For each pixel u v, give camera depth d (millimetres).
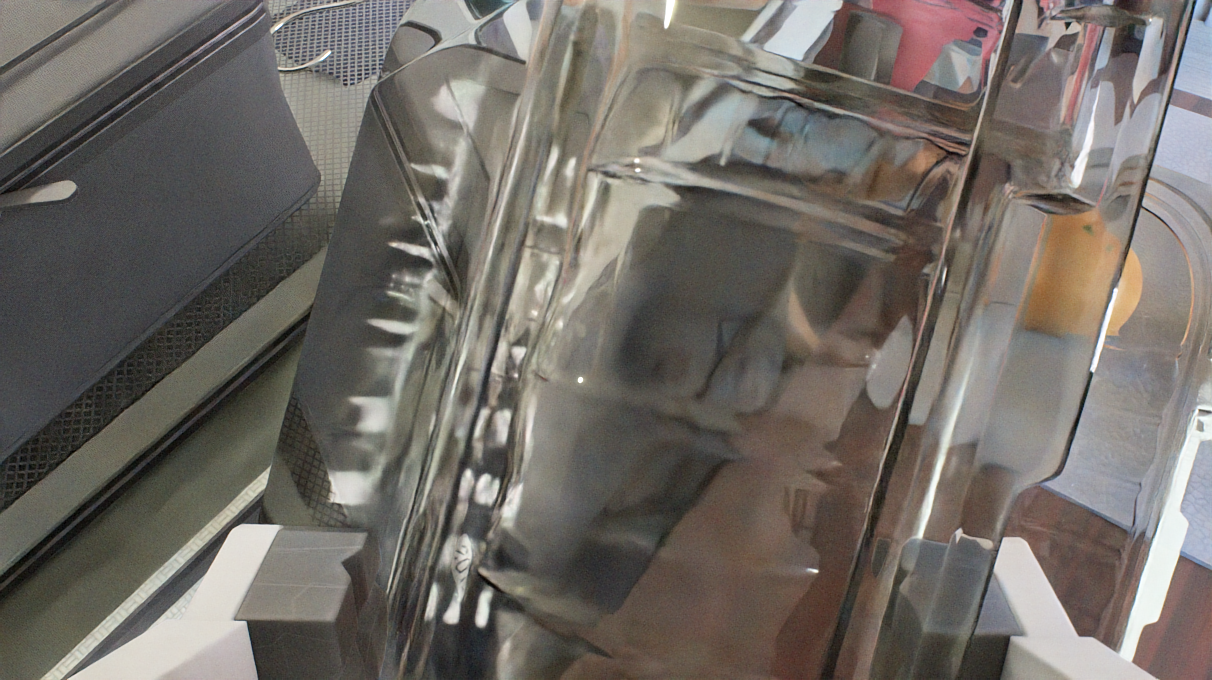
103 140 418
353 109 627
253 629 97
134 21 433
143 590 364
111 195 436
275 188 518
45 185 388
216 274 504
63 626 423
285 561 104
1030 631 94
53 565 440
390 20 647
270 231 523
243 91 472
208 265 500
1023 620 96
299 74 615
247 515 383
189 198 475
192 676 92
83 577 436
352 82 634
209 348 487
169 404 467
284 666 99
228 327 494
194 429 459
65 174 409
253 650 98
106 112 412
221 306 505
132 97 424
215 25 440
